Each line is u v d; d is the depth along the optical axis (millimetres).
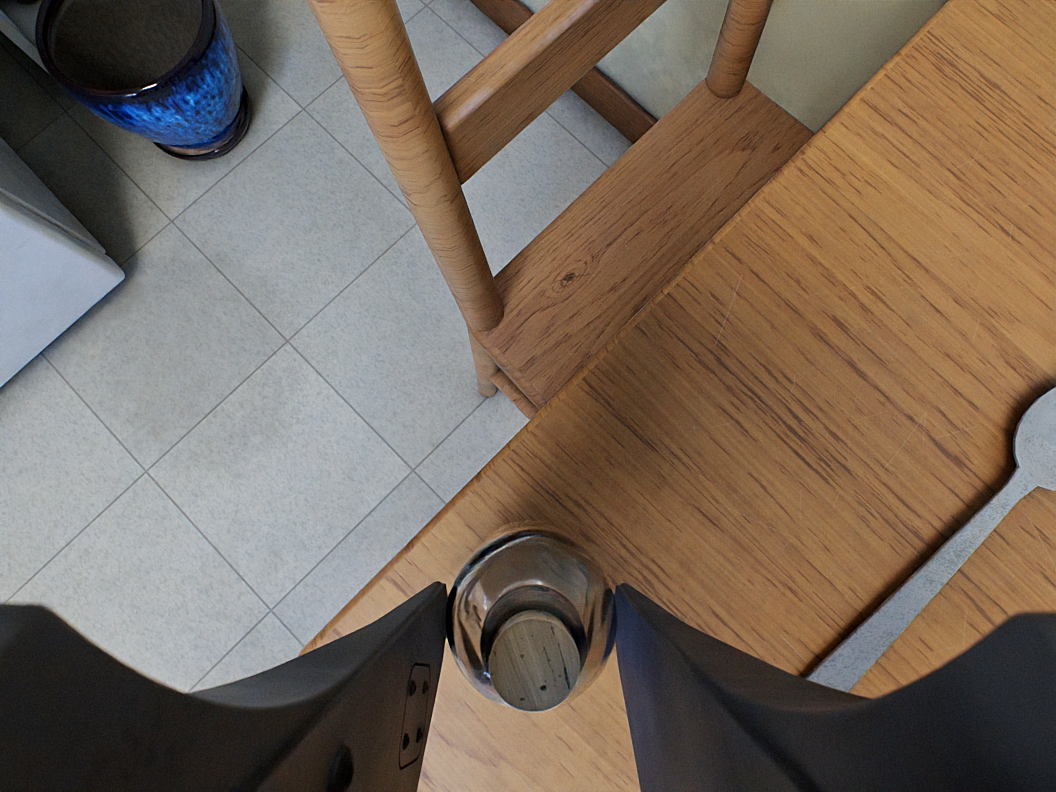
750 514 200
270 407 948
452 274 400
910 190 221
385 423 946
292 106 1037
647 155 532
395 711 91
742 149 535
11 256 759
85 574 901
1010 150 225
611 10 322
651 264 515
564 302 508
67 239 816
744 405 207
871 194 221
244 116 1022
